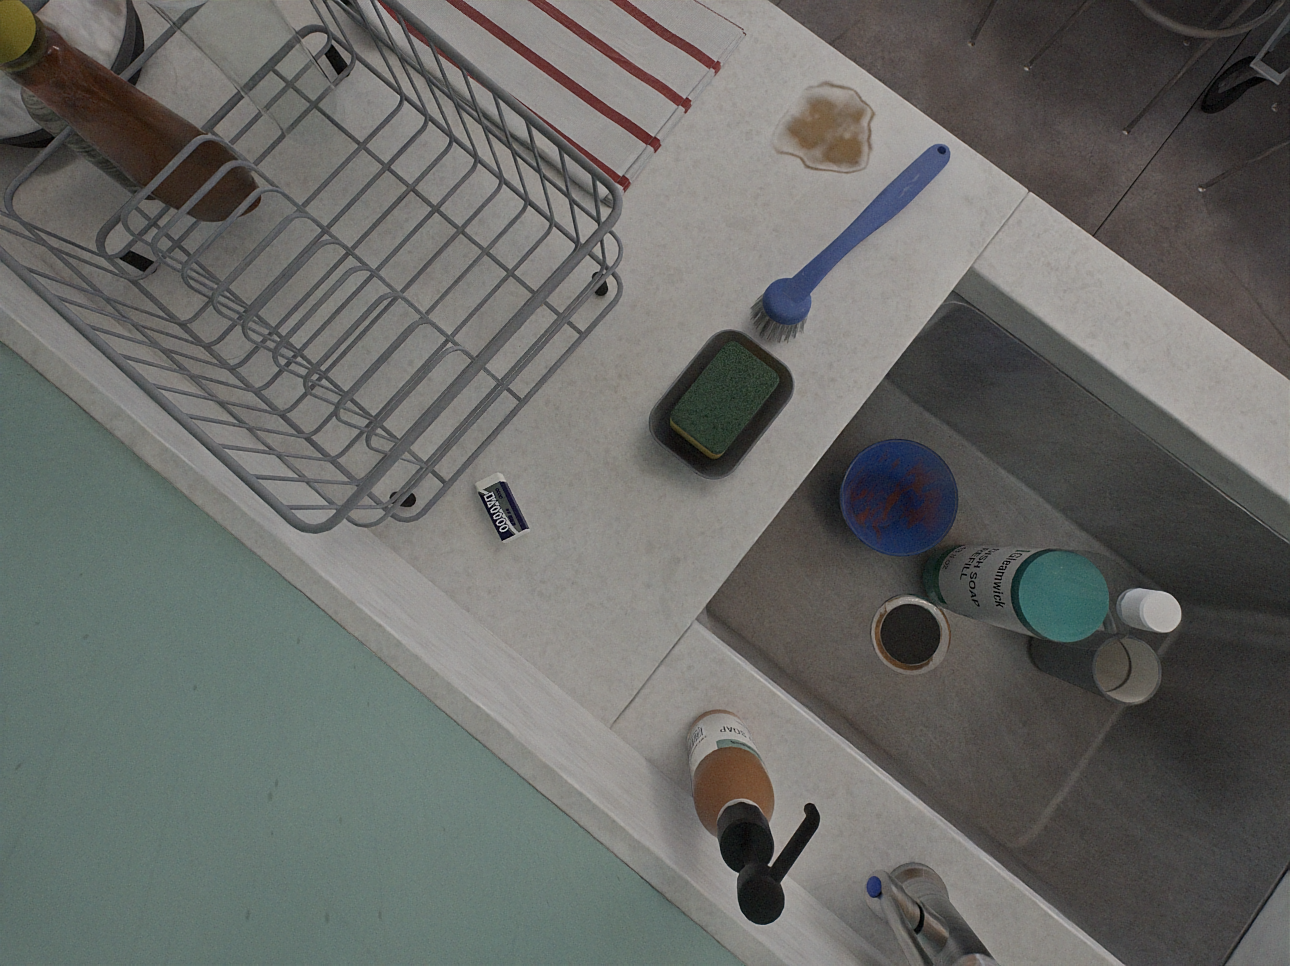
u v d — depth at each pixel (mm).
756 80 424
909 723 607
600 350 406
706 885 288
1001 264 412
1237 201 1321
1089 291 411
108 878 129
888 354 406
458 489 397
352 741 223
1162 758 538
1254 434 402
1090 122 1336
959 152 419
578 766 304
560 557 394
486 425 401
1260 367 406
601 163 410
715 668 388
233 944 135
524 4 422
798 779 382
